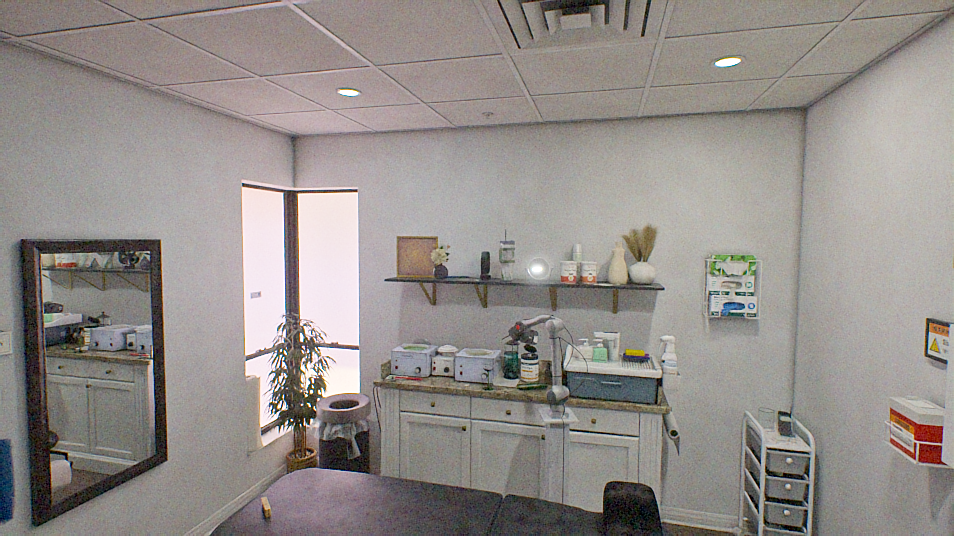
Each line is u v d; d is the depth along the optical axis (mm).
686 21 1694
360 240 3568
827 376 2445
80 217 2194
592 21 1674
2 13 1678
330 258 3835
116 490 2386
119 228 2370
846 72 2201
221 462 3039
